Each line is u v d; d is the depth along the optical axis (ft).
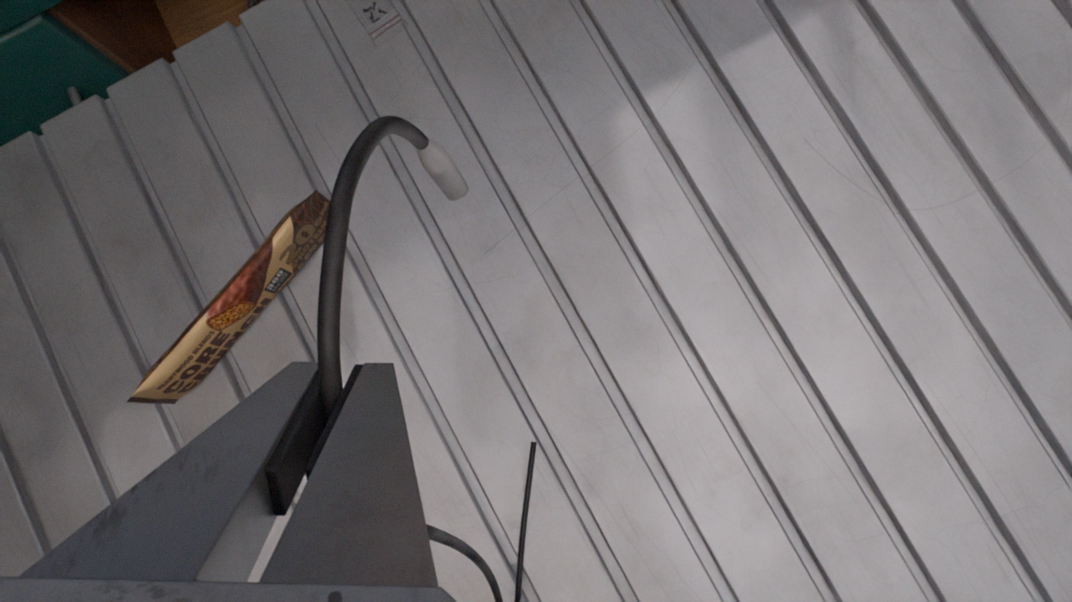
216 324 1.808
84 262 2.035
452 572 1.857
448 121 2.006
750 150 1.933
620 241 1.969
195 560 0.350
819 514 1.807
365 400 0.467
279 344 1.964
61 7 2.273
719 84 2.002
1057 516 1.766
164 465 0.412
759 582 1.798
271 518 0.427
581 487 1.859
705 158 1.939
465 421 1.901
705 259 1.906
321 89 2.046
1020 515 1.772
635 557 1.828
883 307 1.857
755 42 1.968
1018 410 1.802
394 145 2.011
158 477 0.403
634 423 1.907
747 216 1.912
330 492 0.391
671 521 1.832
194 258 2.012
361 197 1.998
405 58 2.038
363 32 2.057
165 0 3.204
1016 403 1.842
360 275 1.988
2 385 2.009
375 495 0.389
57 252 2.045
